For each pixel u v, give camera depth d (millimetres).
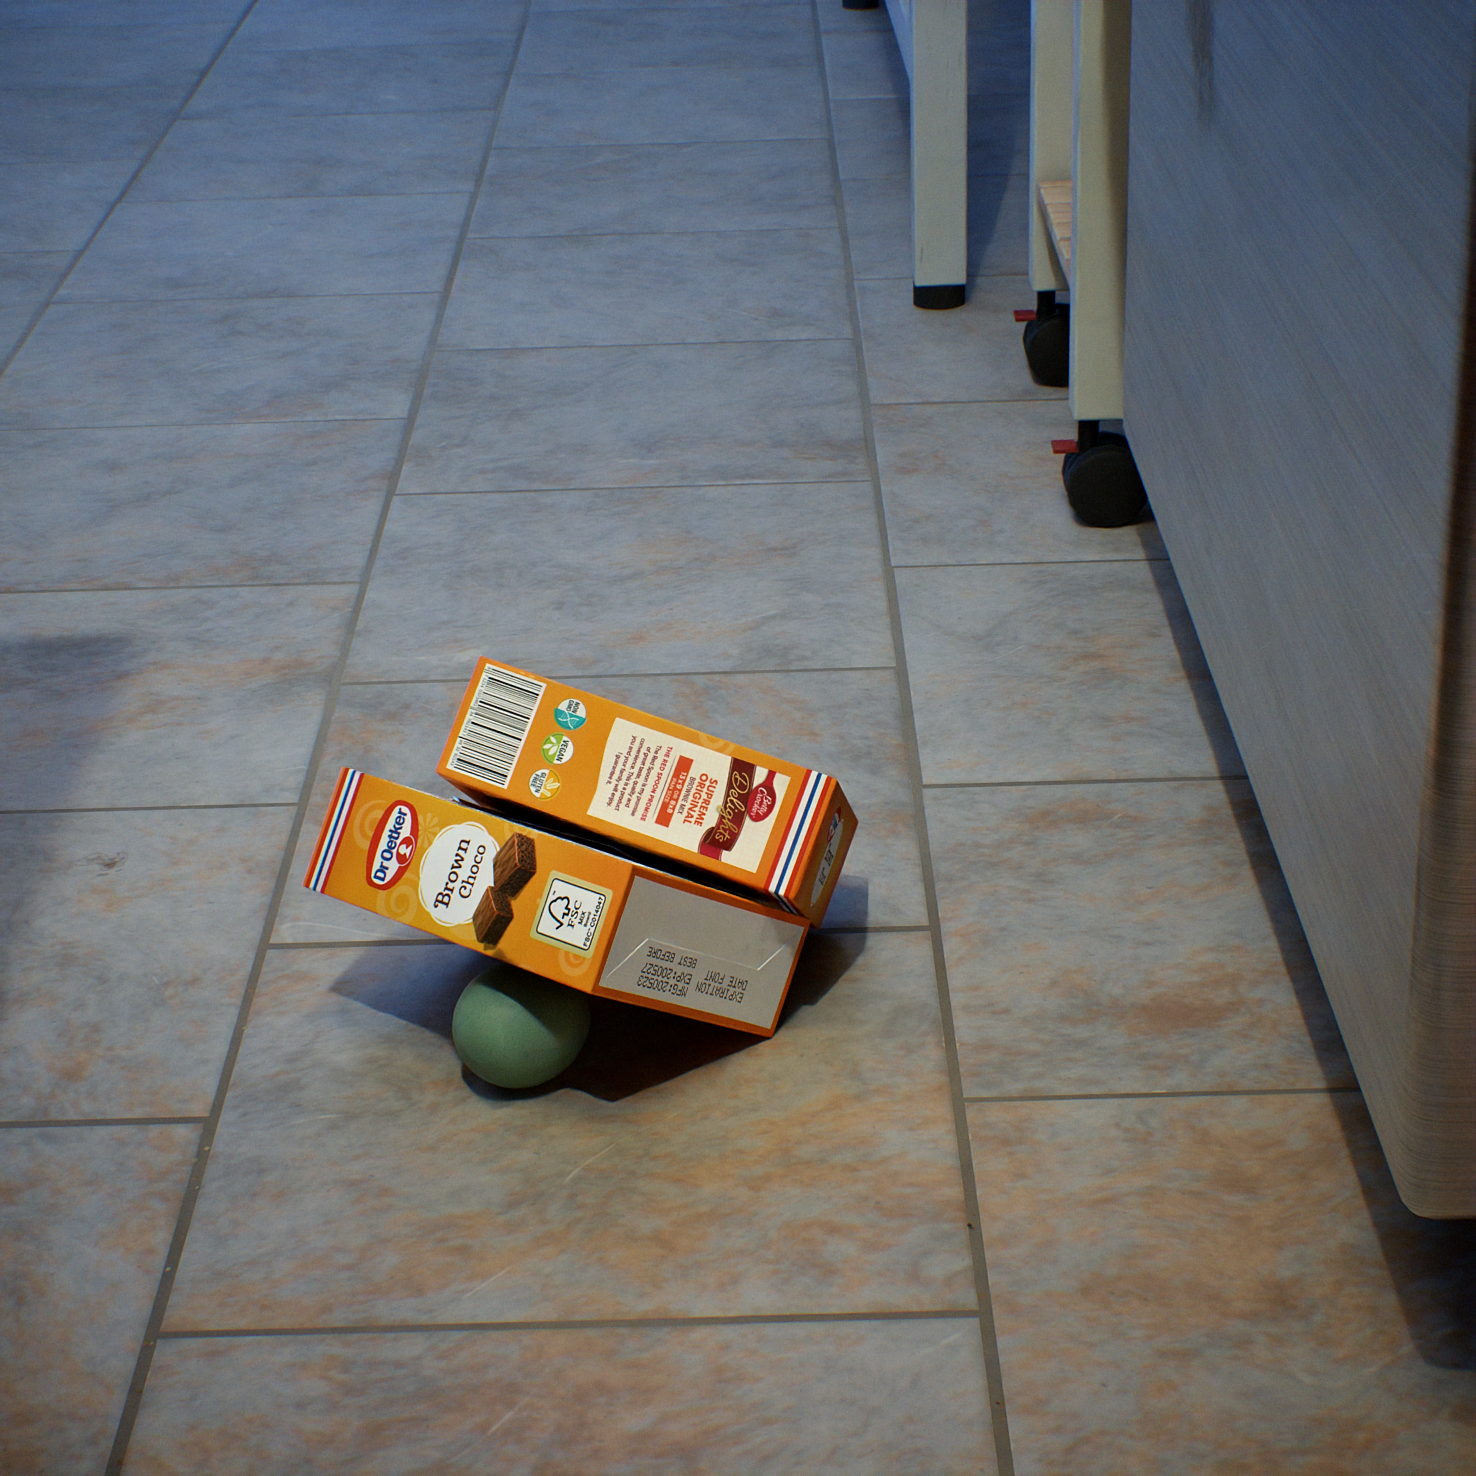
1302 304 1319
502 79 3432
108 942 1612
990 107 3240
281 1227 1364
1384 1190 1364
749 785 1463
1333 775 1279
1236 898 1618
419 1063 1490
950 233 2561
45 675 1937
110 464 2296
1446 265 1044
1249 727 1496
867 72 3407
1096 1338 1271
